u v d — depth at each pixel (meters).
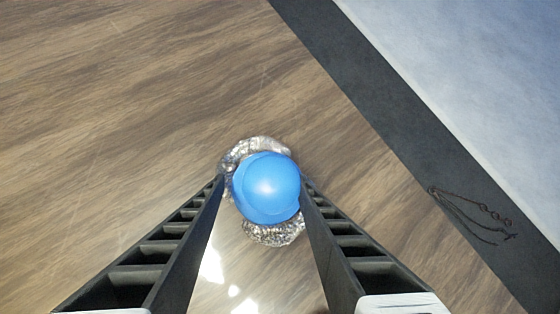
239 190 0.152
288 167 0.130
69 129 0.294
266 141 0.164
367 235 0.081
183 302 0.071
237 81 0.364
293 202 0.129
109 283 0.060
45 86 0.304
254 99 0.360
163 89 0.335
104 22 0.349
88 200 0.274
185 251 0.073
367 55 1.427
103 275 0.058
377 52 1.452
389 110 1.329
